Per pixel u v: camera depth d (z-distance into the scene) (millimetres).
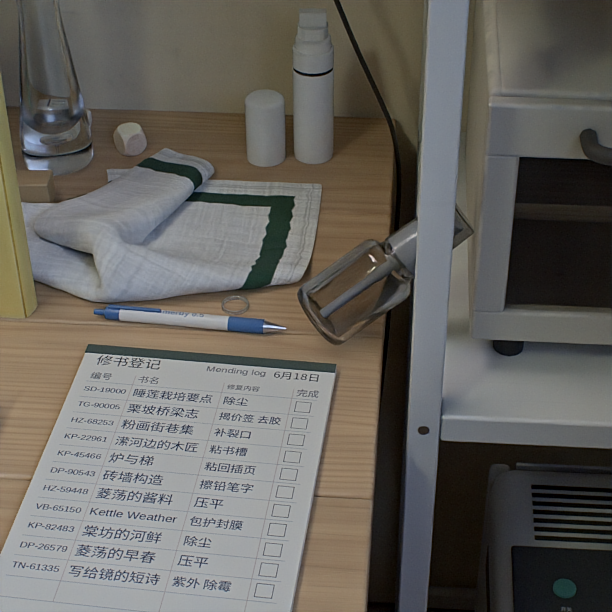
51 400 905
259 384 906
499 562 1133
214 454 852
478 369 943
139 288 976
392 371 1402
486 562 1213
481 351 959
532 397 919
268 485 829
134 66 1211
